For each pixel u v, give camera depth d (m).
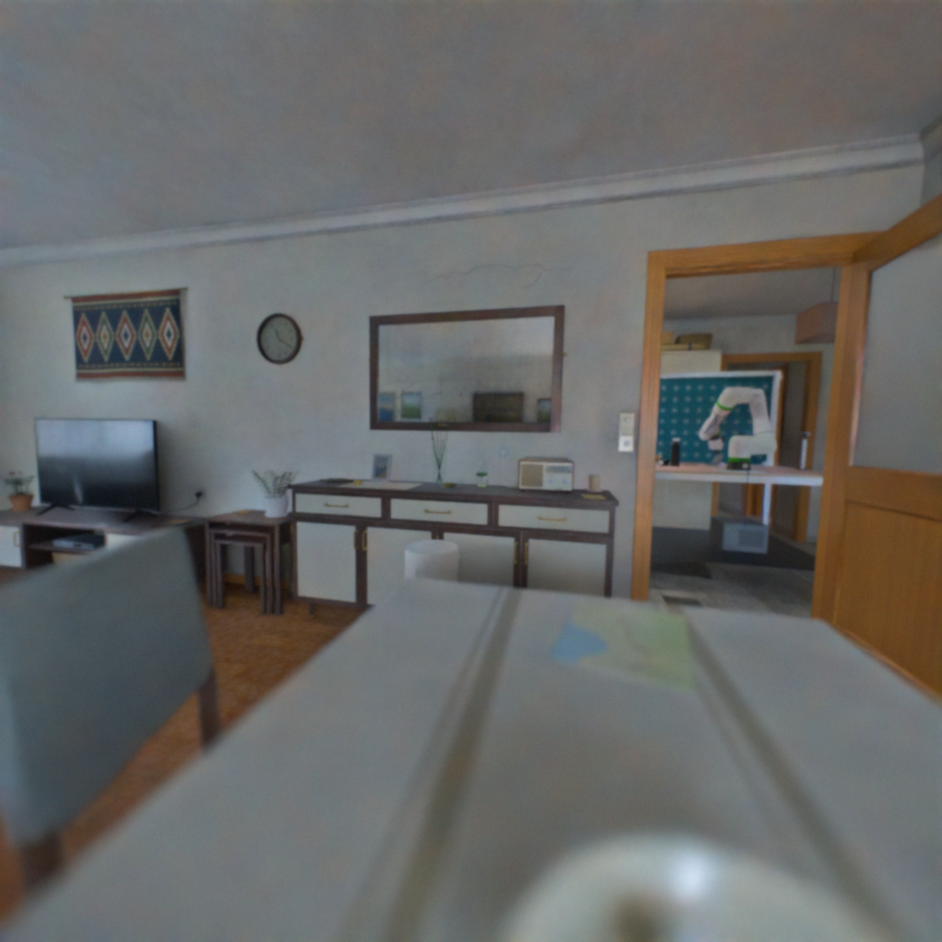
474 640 0.703
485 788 0.407
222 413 2.940
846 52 1.473
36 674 0.479
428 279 2.513
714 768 0.438
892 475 1.685
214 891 0.313
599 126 1.823
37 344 3.304
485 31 1.411
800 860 0.345
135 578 0.646
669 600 2.825
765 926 0.252
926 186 1.905
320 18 1.380
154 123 1.861
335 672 0.601
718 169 2.058
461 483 2.560
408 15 1.363
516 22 1.379
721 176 2.082
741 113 1.743
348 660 0.634
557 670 0.616
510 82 1.608
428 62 1.529
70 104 1.768
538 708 0.529
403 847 0.348
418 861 0.337
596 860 0.266
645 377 2.248
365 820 0.371
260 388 2.851
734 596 2.924
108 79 1.638
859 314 1.927
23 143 2.016
